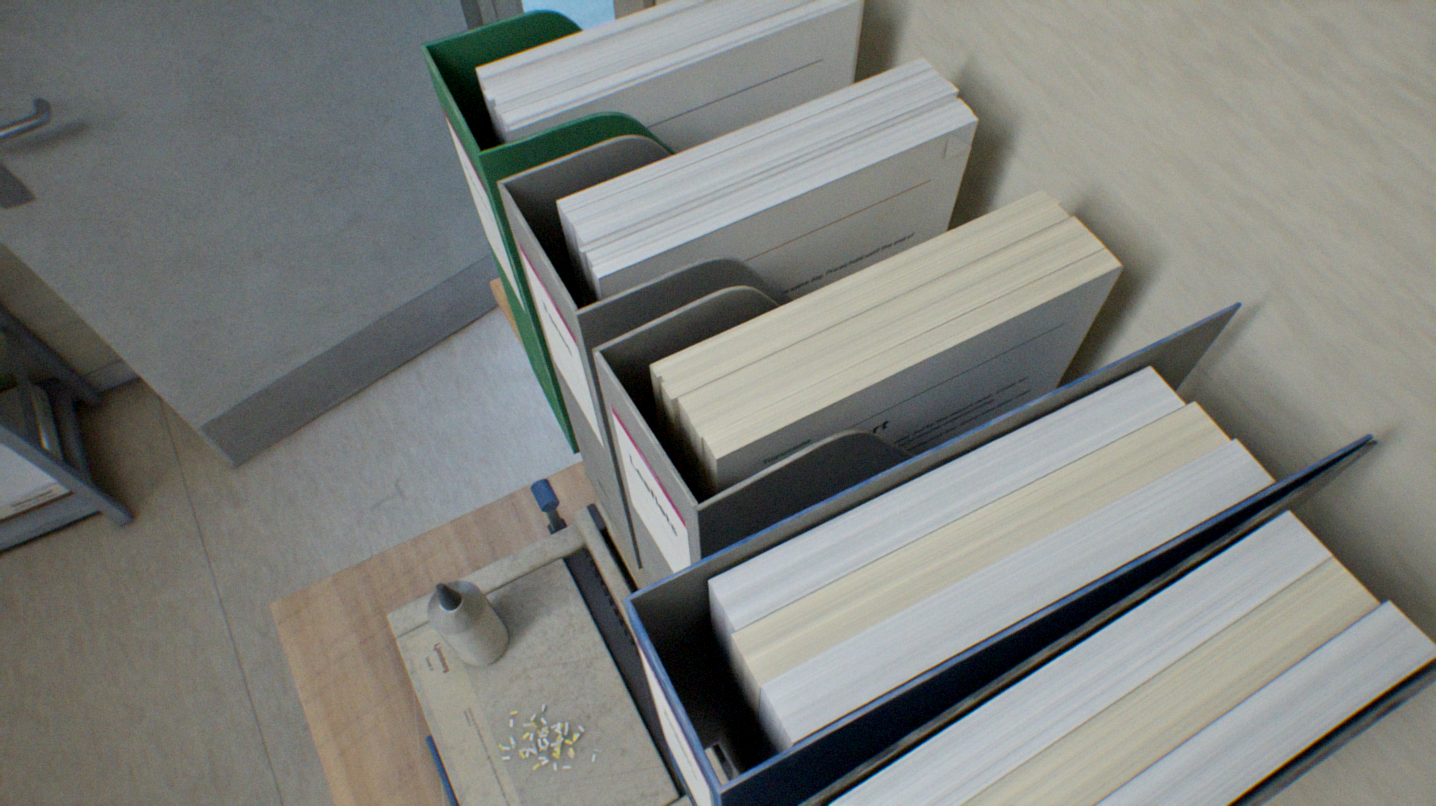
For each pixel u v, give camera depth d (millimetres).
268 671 2077
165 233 1773
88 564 2201
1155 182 452
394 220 2121
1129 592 400
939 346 417
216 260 1886
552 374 632
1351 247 376
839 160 471
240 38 1621
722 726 550
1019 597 351
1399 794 488
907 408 444
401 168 2037
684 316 418
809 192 460
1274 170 391
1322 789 539
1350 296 385
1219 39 388
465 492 2290
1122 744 328
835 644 346
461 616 997
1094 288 441
